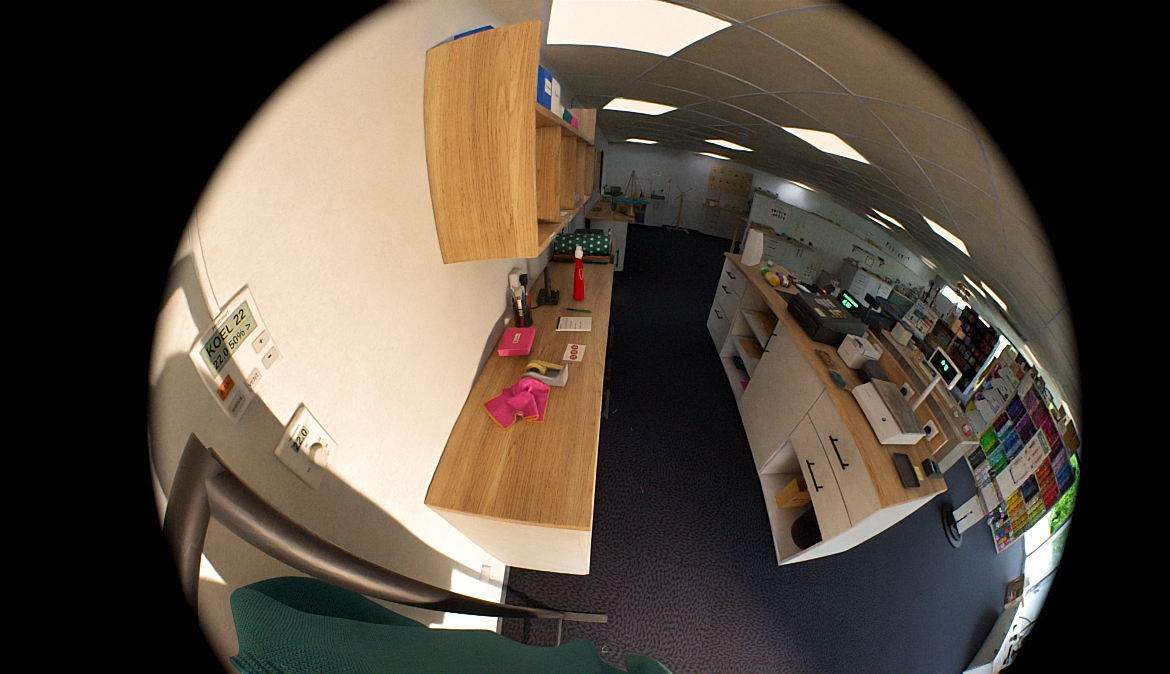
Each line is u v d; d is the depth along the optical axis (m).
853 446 0.869
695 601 1.222
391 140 0.245
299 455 0.226
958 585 0.874
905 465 0.734
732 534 1.477
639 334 2.741
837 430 0.975
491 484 0.657
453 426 0.765
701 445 1.896
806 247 4.078
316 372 0.270
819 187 3.720
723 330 2.351
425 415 0.614
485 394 0.857
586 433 0.786
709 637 1.088
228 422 0.102
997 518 1.021
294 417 0.225
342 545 0.306
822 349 1.212
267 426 0.175
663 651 1.046
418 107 0.248
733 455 1.854
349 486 0.349
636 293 3.385
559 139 0.573
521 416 0.809
